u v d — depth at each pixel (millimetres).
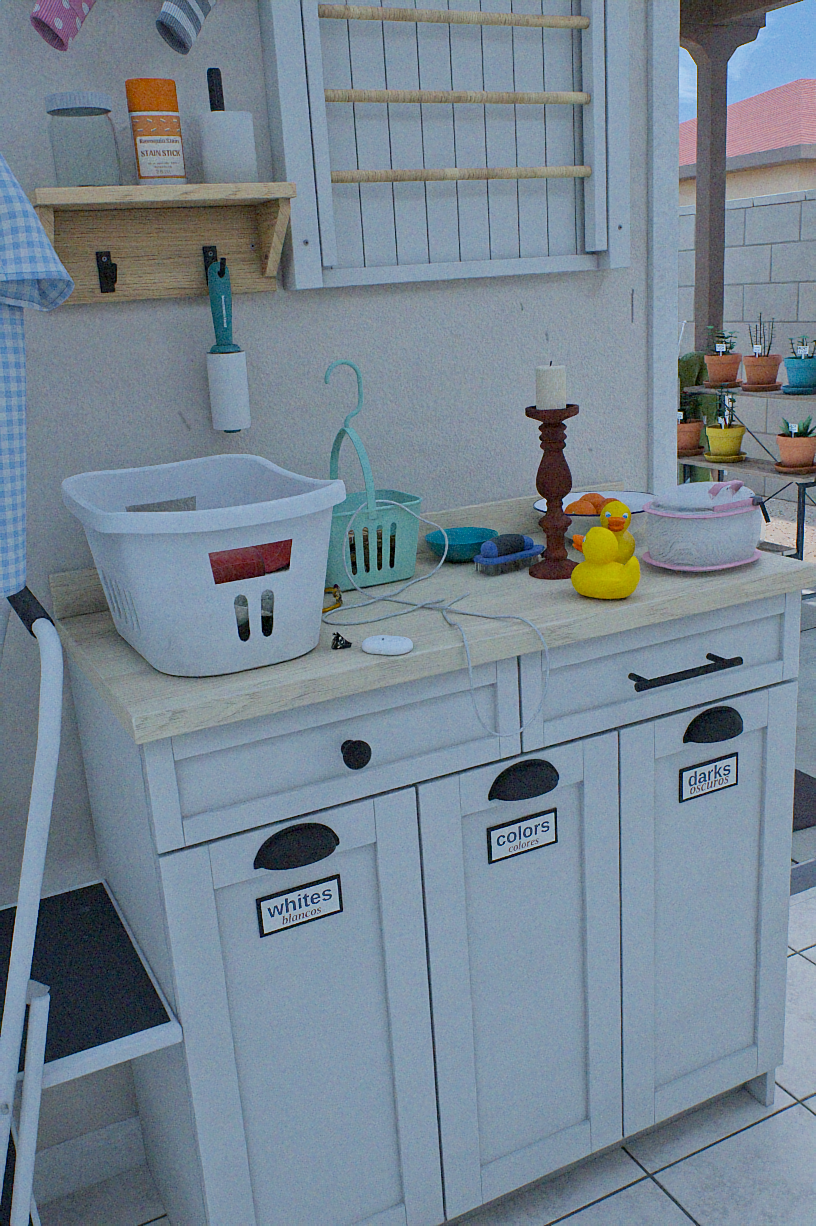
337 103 1520
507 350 1734
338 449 1578
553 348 1771
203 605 1183
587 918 1493
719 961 1643
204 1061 1274
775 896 1655
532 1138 1551
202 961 1243
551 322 1758
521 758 1382
